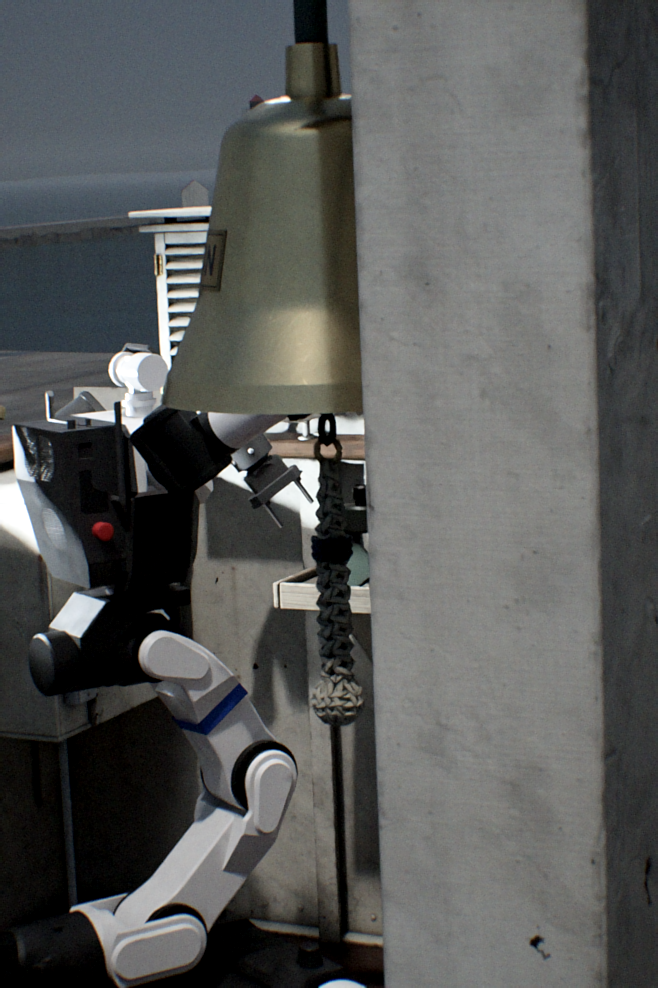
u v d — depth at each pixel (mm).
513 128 1152
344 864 4756
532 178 1151
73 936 3882
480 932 1235
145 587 3862
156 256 4504
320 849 4700
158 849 4966
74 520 3747
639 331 1224
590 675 1181
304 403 1536
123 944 3892
